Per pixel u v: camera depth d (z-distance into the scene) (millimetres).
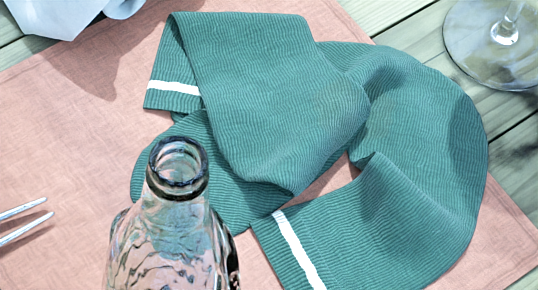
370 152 808
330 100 791
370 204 778
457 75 855
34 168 780
